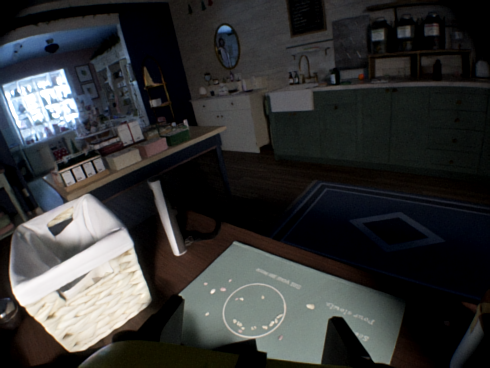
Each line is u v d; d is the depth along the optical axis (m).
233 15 3.459
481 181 1.979
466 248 1.416
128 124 1.889
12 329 0.357
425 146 2.150
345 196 2.262
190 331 0.329
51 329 0.284
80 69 6.238
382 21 2.206
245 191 2.748
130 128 1.908
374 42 2.311
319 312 0.319
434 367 0.223
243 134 3.777
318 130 2.798
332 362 0.114
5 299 0.364
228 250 0.468
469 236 1.494
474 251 1.376
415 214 1.830
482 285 1.157
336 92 2.476
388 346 0.258
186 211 0.644
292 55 3.114
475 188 1.939
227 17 3.536
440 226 1.650
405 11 2.189
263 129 3.768
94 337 0.330
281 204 2.359
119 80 6.028
